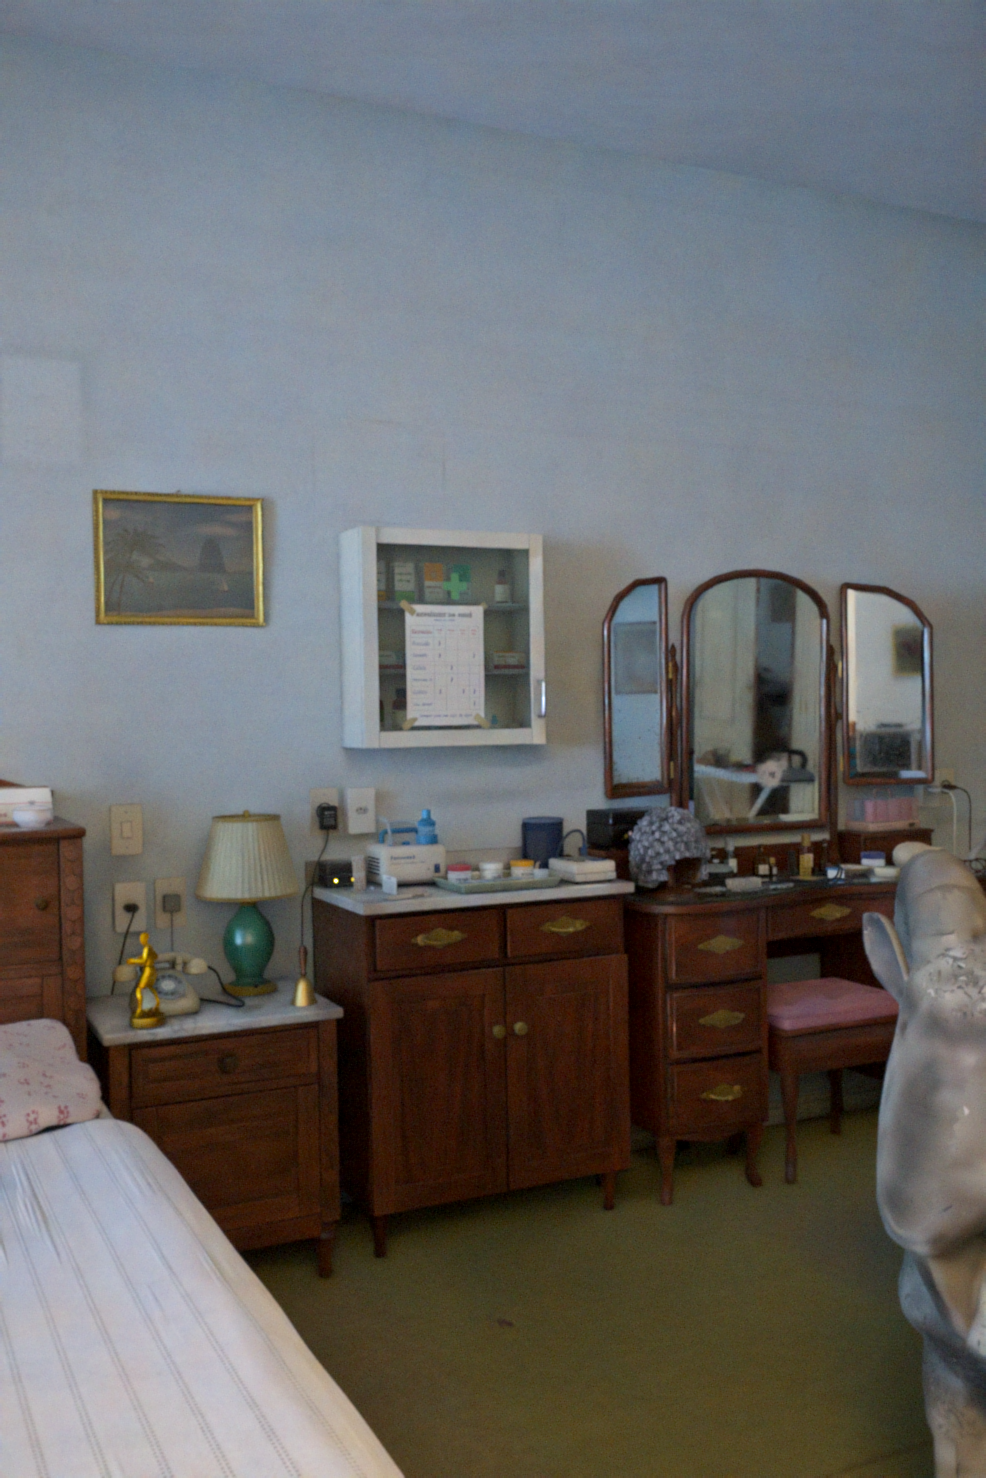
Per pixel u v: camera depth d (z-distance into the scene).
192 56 3.172
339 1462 1.218
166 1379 1.390
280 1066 2.908
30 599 3.081
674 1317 2.751
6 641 3.059
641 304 3.791
